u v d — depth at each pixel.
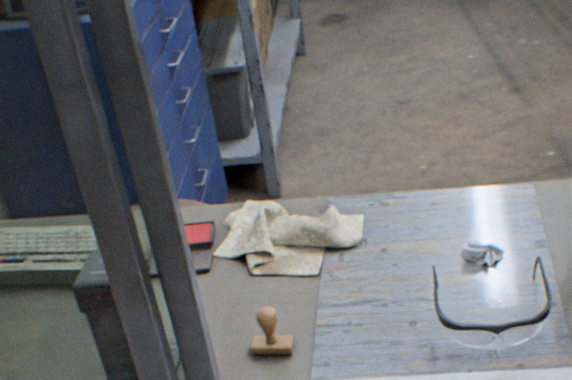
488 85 4.238
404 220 1.651
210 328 1.471
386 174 3.706
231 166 3.898
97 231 0.915
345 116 4.148
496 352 1.349
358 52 4.695
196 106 3.128
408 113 4.104
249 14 3.207
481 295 1.458
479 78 4.306
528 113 3.982
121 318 0.983
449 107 4.107
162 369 1.025
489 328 1.326
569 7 4.859
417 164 3.742
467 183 3.585
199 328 1.030
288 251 1.599
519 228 1.593
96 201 0.894
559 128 3.849
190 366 1.065
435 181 3.623
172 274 0.985
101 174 0.875
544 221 1.606
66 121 0.843
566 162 3.629
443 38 4.718
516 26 4.738
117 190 0.886
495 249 1.535
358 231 1.632
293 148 3.964
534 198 1.662
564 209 1.628
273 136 3.659
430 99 4.190
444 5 5.073
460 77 4.336
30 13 0.782
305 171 3.796
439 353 1.361
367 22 5.000
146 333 0.994
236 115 3.592
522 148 3.752
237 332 1.456
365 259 1.570
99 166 0.870
